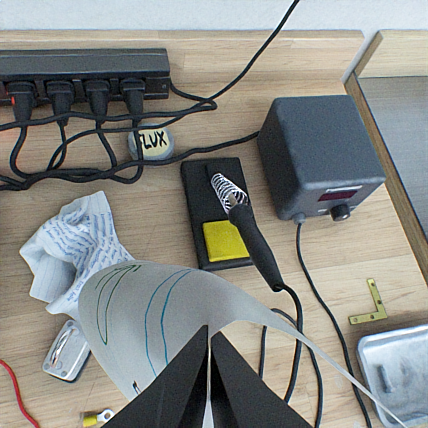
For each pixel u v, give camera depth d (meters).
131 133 0.495
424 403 0.432
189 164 0.496
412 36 0.582
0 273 0.419
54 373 0.347
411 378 0.442
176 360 0.097
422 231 0.537
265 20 0.526
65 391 0.383
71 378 0.366
